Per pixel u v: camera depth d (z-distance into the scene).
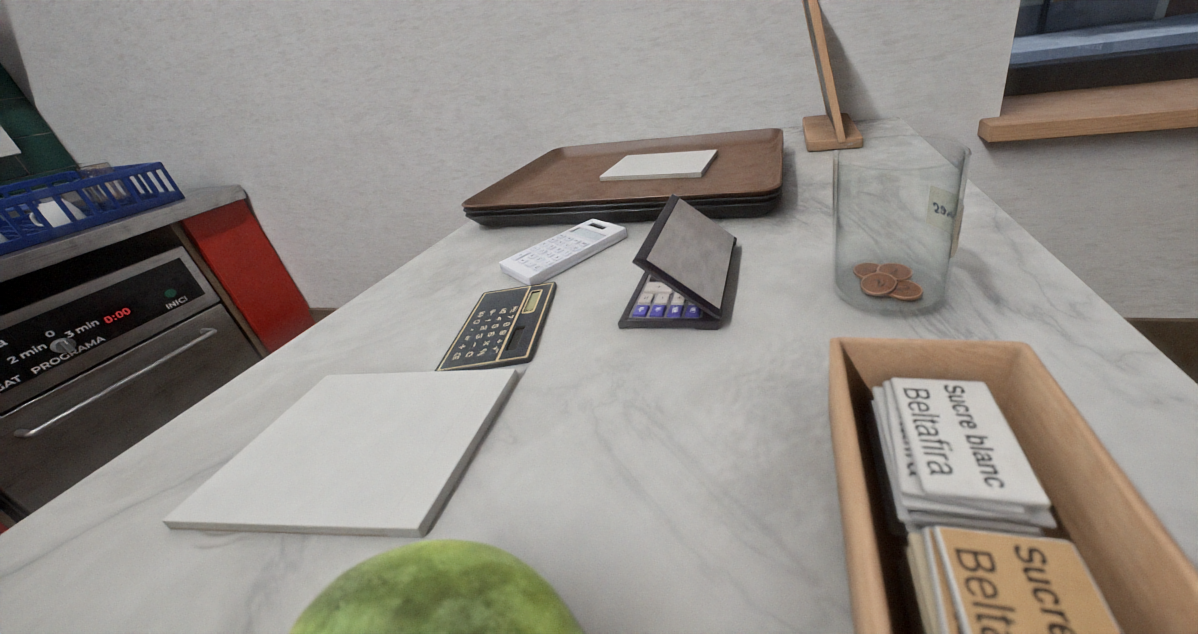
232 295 1.218
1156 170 0.750
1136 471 0.188
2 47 1.182
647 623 0.164
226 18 0.997
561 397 0.276
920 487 0.161
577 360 0.306
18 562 0.224
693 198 0.475
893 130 0.714
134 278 1.032
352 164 1.111
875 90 0.785
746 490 0.205
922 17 0.722
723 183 0.540
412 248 1.200
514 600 0.133
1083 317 0.275
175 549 0.218
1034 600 0.126
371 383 0.304
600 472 0.224
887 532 0.176
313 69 1.010
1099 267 0.842
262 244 1.286
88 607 0.198
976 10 0.703
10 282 1.037
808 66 0.790
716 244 0.380
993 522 0.157
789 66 0.797
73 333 0.942
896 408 0.195
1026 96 0.864
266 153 1.155
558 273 0.427
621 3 0.808
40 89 1.223
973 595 0.129
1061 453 0.167
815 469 0.209
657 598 0.171
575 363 0.303
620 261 0.432
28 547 0.231
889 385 0.207
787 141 0.744
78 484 0.267
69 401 0.935
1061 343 0.258
